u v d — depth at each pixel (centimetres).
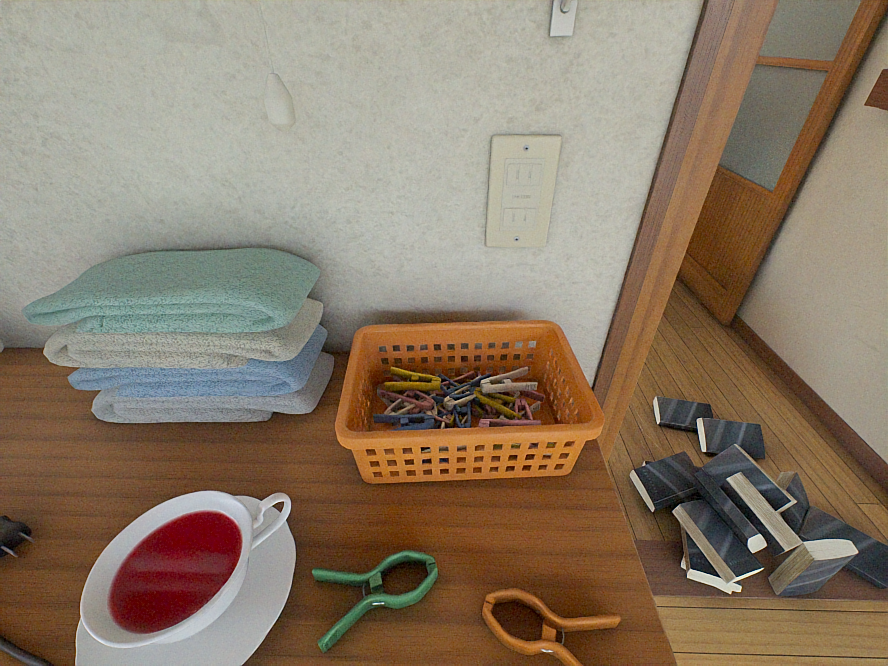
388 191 44.9
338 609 31.9
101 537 36.6
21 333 57.8
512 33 36.5
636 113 40.0
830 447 135.6
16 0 36.0
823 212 145.3
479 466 39.4
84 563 34.8
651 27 36.0
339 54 37.7
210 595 28.4
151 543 31.3
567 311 53.5
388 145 42.2
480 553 35.3
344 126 41.2
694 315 199.2
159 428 46.7
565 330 55.3
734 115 51.9
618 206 45.3
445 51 37.4
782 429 141.8
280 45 37.4
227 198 45.8
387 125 41.1
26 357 57.0
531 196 44.1
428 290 52.1
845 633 93.7
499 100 39.6
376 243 48.5
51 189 45.7
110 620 26.9
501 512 38.3
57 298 38.6
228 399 45.6
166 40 37.4
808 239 151.3
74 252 50.2
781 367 162.1
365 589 33.1
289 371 43.6
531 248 48.5
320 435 45.8
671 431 141.3
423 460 41.3
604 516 38.0
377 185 44.6
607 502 39.1
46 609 32.0
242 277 39.8
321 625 31.1
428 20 36.1
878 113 126.9
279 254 45.5
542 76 38.3
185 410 46.5
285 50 37.6
